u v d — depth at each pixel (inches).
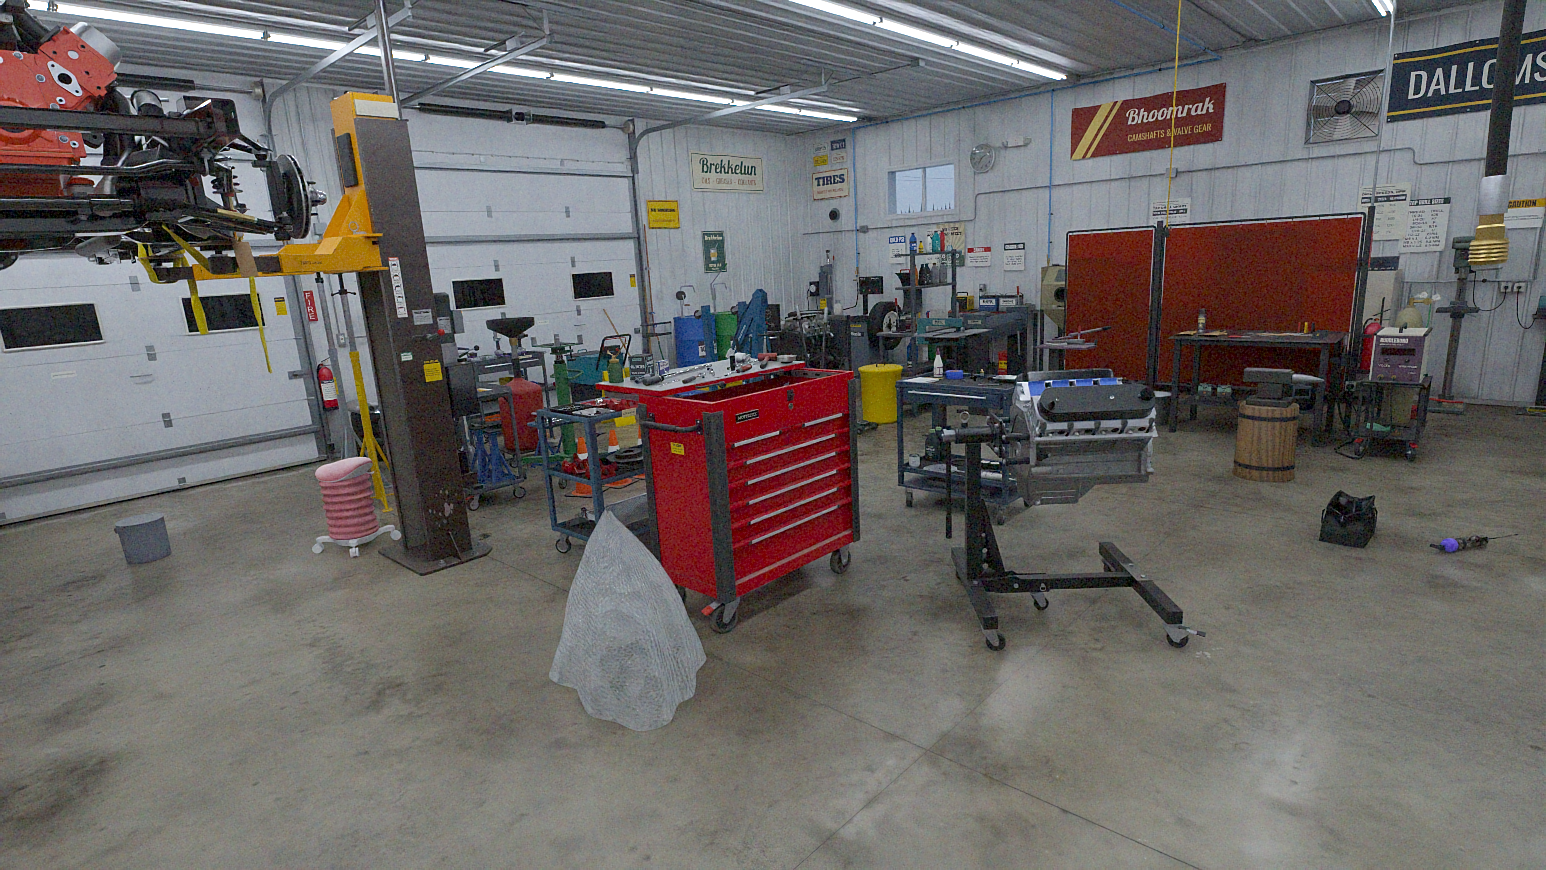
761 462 147.31
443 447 189.89
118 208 91.80
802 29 264.96
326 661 145.26
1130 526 190.66
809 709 121.11
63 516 253.21
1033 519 199.45
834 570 170.40
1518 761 99.88
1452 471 218.33
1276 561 165.44
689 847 93.73
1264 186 329.95
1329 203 316.05
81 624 167.81
